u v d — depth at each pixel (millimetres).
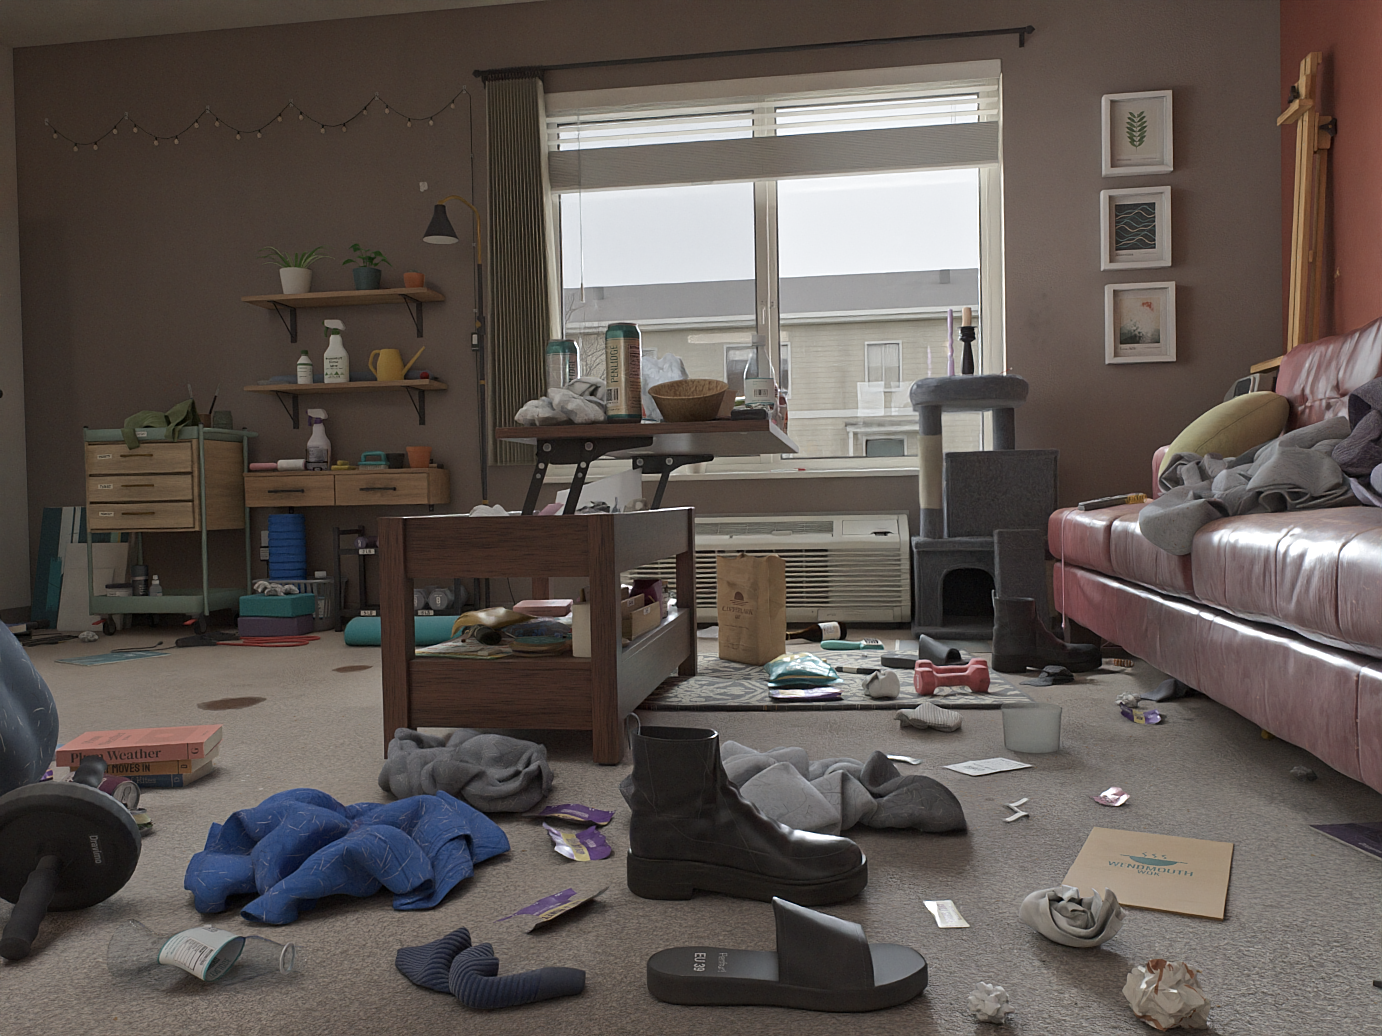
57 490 4639
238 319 4500
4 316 4551
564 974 1071
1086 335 4013
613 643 1983
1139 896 1294
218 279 4508
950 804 1542
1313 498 1879
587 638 2057
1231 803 1682
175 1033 1011
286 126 4448
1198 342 3956
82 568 4494
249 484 4270
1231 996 1043
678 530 2784
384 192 4394
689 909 1292
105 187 4572
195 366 4533
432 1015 1037
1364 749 1312
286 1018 1036
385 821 1406
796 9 4137
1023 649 2939
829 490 4164
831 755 2044
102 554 4493
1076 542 2885
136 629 4428
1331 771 1859
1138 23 3959
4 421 4542
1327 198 3529
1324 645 1469
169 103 4521
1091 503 2891
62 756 1849
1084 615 2898
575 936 1218
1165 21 3946
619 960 1152
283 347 4474
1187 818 1610
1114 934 1154
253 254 4483
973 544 3613
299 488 4240
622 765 1999
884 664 3040
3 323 4545
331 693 2827
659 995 1054
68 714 2607
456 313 4362
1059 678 2767
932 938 1193
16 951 1172
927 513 3668
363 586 4411
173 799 1826
